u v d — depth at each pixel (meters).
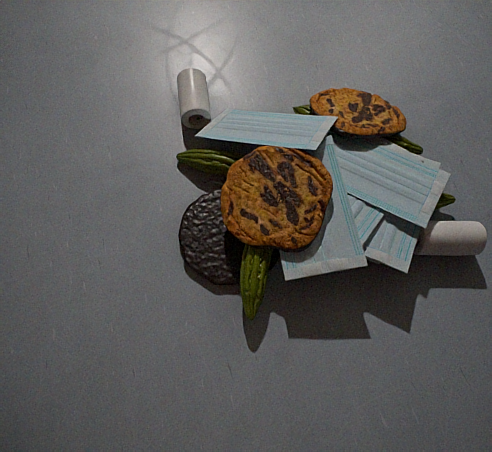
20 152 0.554
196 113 0.554
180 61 0.635
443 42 0.676
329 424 0.439
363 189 0.498
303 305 0.489
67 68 0.616
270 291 0.494
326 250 0.456
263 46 0.657
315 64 0.647
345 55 0.658
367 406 0.448
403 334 0.481
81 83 0.607
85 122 0.580
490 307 0.501
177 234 0.518
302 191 0.465
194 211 0.517
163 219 0.526
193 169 0.559
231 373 0.454
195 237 0.504
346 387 0.454
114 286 0.487
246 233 0.461
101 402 0.437
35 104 0.587
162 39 0.651
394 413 0.447
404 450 0.434
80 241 0.508
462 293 0.506
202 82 0.572
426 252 0.496
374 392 0.454
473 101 0.630
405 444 0.436
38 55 0.622
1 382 0.441
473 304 0.501
